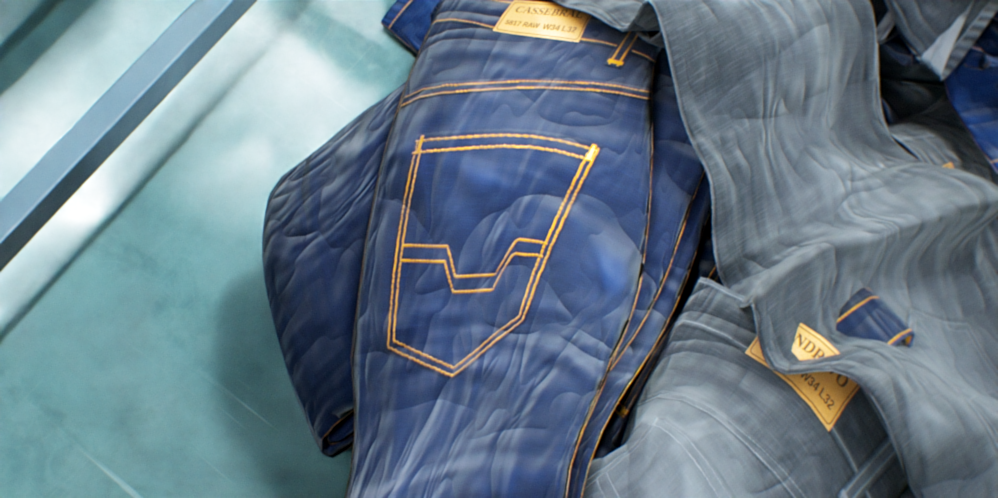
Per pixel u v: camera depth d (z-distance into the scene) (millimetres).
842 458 1392
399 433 1493
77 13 1923
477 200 1510
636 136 1503
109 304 1735
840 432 1393
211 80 1882
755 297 1410
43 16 1919
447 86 1581
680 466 1340
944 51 1594
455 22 1628
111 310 1731
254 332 1724
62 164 1615
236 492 1635
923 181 1514
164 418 1672
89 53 1895
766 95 1496
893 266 1490
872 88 1595
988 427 1407
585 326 1415
